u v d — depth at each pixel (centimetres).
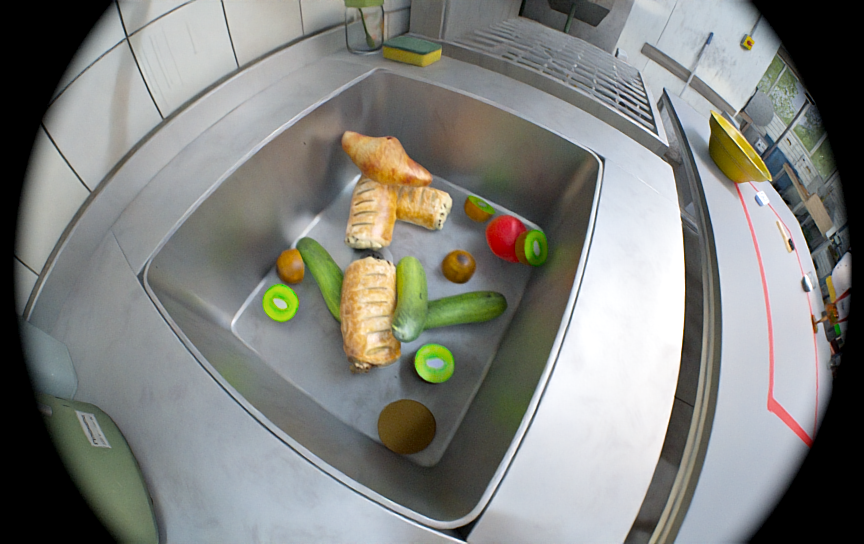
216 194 26.8
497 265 48.0
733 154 48.2
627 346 22.1
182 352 17.8
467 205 48.7
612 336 22.5
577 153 36.9
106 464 7.7
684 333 120.2
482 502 15.7
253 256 37.9
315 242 42.7
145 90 19.6
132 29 11.7
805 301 39.5
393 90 43.6
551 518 15.0
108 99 14.8
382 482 18.6
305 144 36.7
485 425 25.9
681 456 87.4
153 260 21.4
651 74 162.0
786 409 22.8
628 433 18.3
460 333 41.9
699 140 65.7
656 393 20.0
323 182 45.5
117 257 20.5
